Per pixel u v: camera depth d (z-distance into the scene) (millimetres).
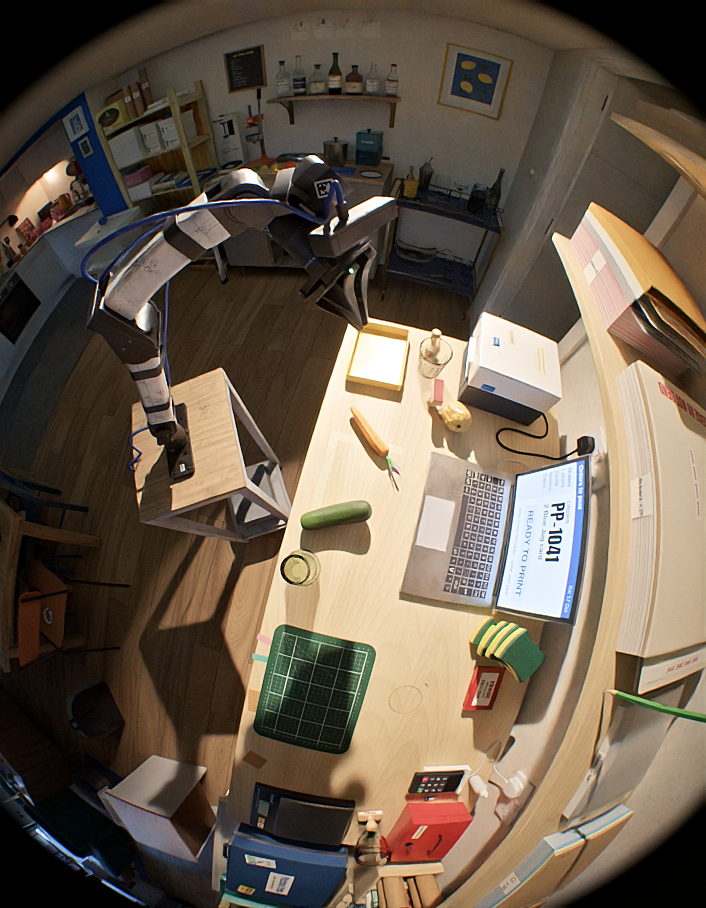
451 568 597
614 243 259
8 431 1630
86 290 2179
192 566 1420
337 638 558
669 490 189
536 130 714
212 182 1226
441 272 1829
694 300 239
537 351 603
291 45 470
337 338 1883
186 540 1461
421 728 490
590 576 486
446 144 1081
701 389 256
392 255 1871
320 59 593
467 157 1126
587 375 630
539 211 923
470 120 868
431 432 708
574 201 755
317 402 1731
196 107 833
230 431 698
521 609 491
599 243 297
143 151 962
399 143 1152
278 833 327
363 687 523
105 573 1361
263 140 1161
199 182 1297
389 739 481
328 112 988
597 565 475
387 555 618
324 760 458
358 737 482
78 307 2090
